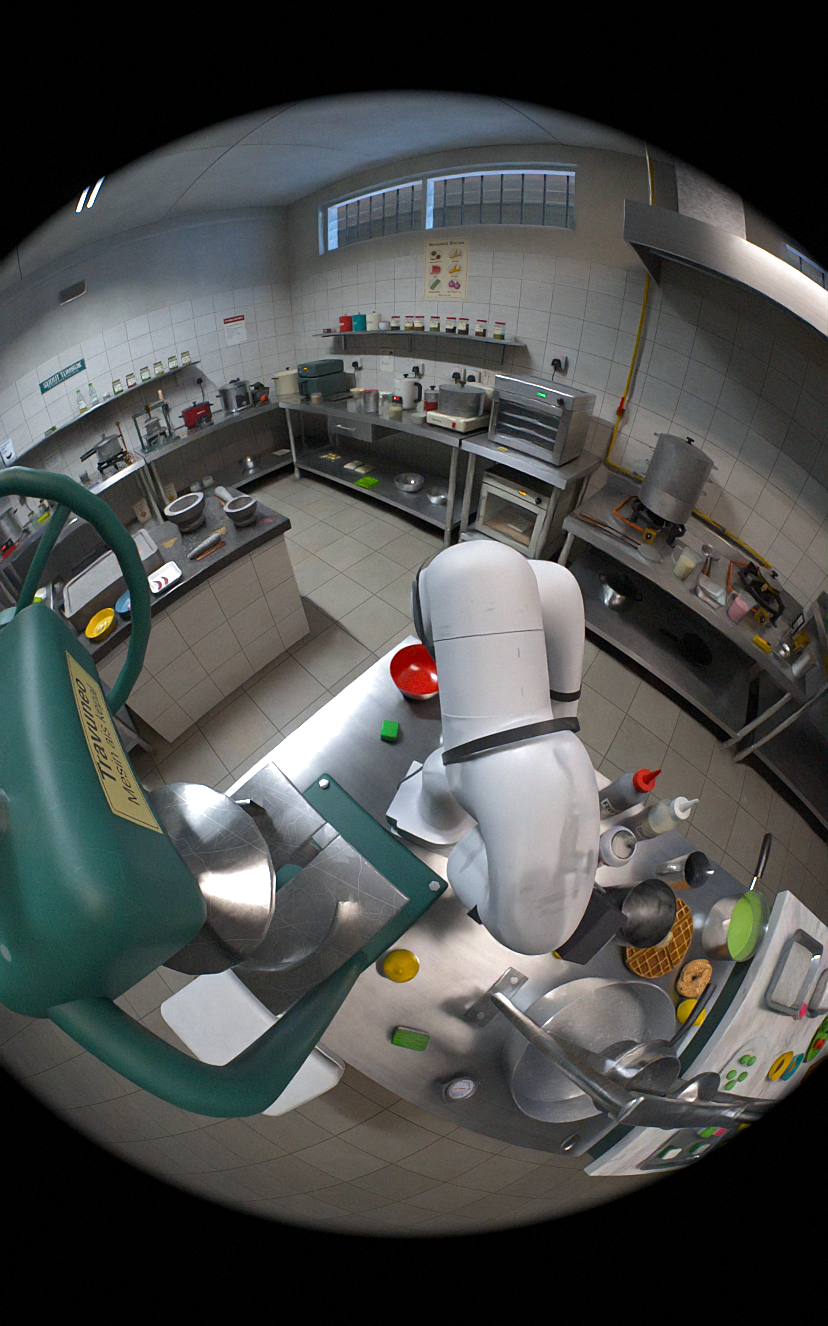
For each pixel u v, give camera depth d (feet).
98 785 0.281
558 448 4.561
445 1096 0.864
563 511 6.259
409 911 1.580
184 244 2.966
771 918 1.164
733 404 2.894
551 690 1.160
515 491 5.686
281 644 5.737
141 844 0.285
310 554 7.457
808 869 2.940
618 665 5.825
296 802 1.177
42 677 0.306
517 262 3.349
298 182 2.166
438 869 1.802
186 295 4.482
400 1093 0.927
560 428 4.304
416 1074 1.022
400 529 8.023
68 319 2.430
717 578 4.182
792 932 0.947
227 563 3.944
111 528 0.554
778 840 3.526
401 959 1.324
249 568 4.369
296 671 5.657
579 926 0.742
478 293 4.334
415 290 4.929
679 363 3.120
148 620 0.763
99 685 0.488
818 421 1.717
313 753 2.206
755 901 1.255
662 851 1.761
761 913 1.162
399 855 1.763
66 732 0.286
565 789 0.563
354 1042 1.154
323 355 7.849
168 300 4.242
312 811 1.161
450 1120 0.769
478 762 0.666
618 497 5.372
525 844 0.559
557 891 0.561
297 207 3.492
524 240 2.848
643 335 3.185
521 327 4.485
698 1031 0.908
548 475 4.709
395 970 1.267
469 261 3.781
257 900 0.532
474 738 0.714
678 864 1.451
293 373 7.746
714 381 2.881
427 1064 1.069
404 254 4.206
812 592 3.399
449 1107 0.845
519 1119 0.719
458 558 0.724
